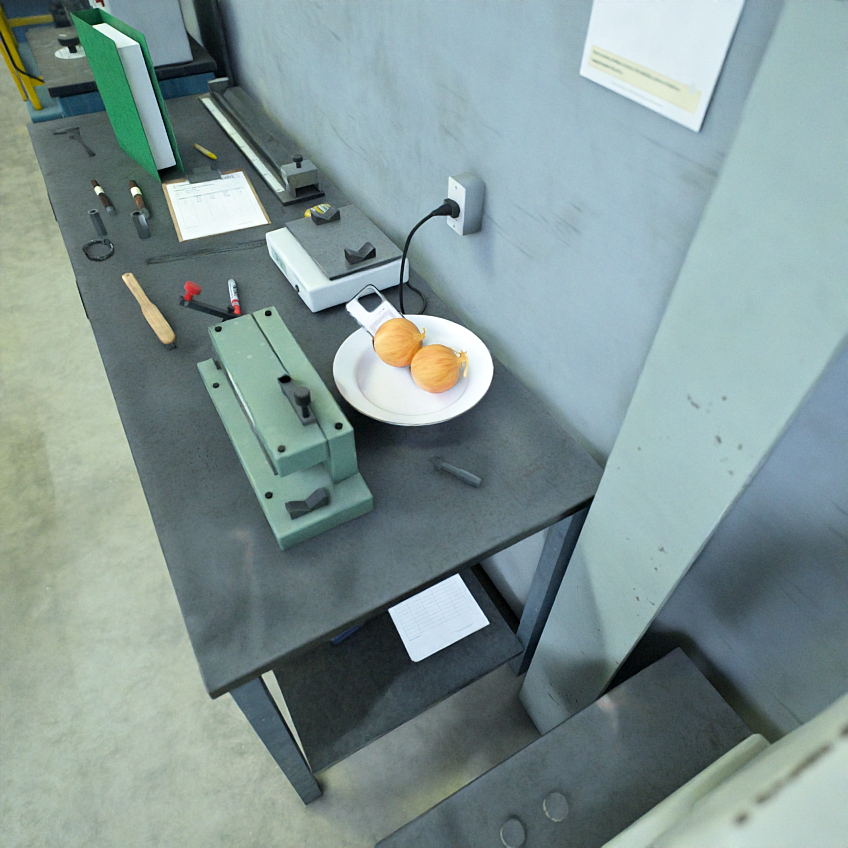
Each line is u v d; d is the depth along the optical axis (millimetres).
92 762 1532
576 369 1073
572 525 1096
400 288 1203
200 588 892
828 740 342
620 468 846
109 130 1920
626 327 921
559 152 911
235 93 2124
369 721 1409
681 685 959
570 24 805
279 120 2043
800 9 448
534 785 867
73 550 1928
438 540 946
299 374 975
